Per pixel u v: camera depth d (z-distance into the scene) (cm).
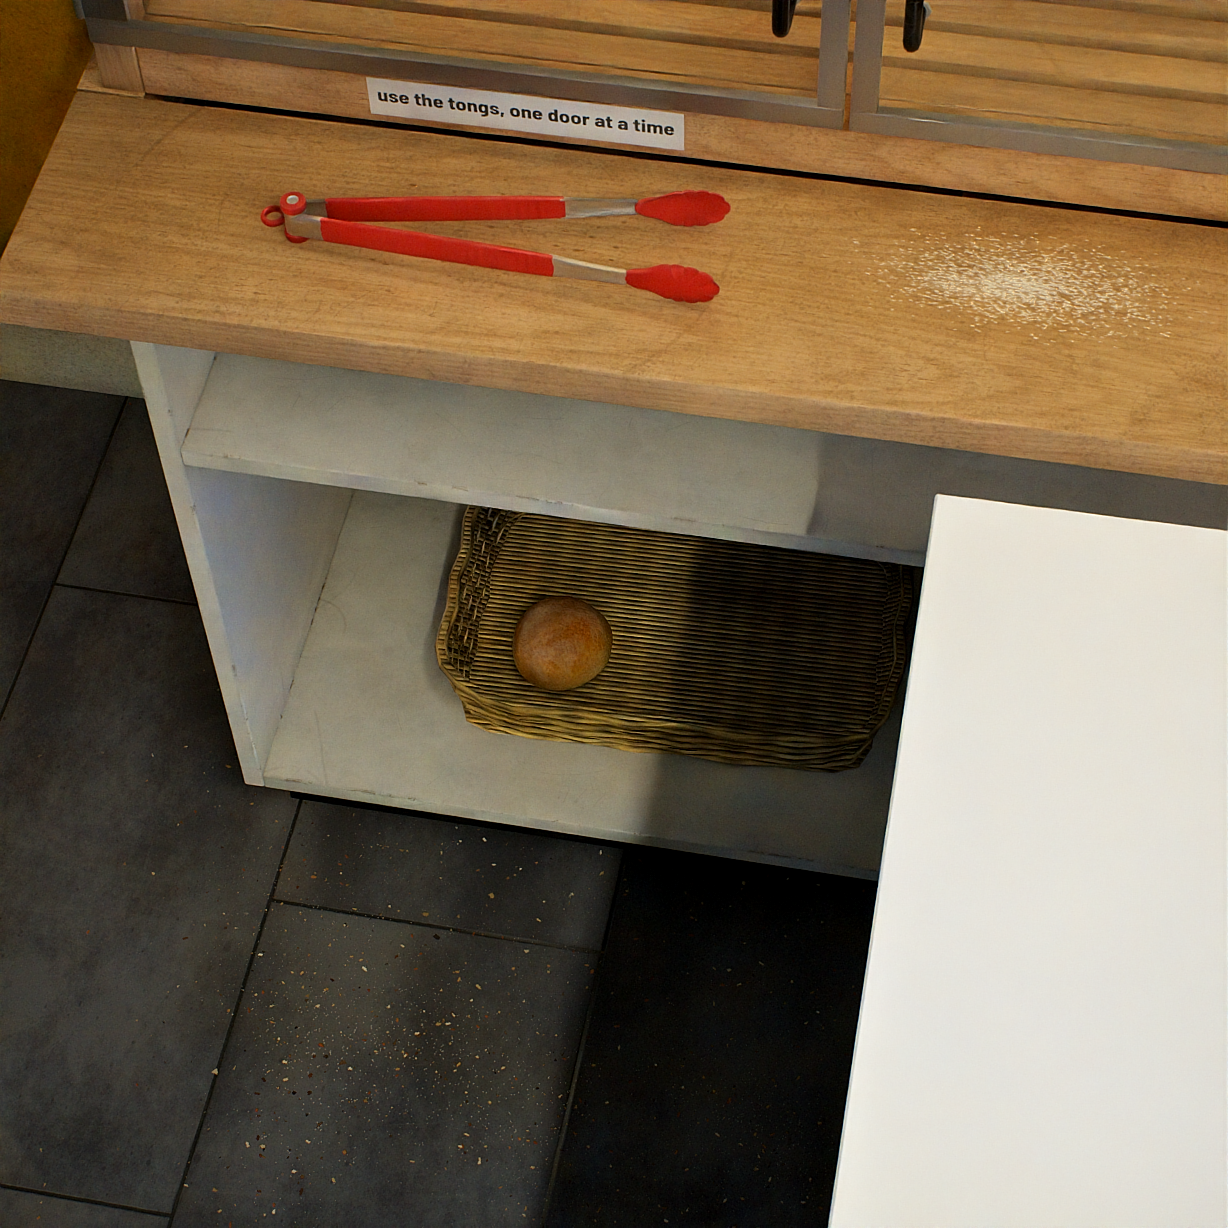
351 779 227.1
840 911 229.6
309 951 228.5
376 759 228.3
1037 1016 129.1
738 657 233.1
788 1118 218.2
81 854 234.8
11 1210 215.1
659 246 158.3
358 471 190.3
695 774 226.6
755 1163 216.0
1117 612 143.2
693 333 154.1
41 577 253.1
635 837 223.7
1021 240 157.9
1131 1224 122.7
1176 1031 128.4
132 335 158.2
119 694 244.9
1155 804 136.0
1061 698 140.0
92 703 244.3
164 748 241.2
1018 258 157.0
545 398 193.9
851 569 238.5
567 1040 222.9
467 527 233.4
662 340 153.9
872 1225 122.9
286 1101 220.2
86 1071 222.3
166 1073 222.0
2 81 234.0
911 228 158.7
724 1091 219.8
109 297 156.9
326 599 238.5
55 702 244.5
